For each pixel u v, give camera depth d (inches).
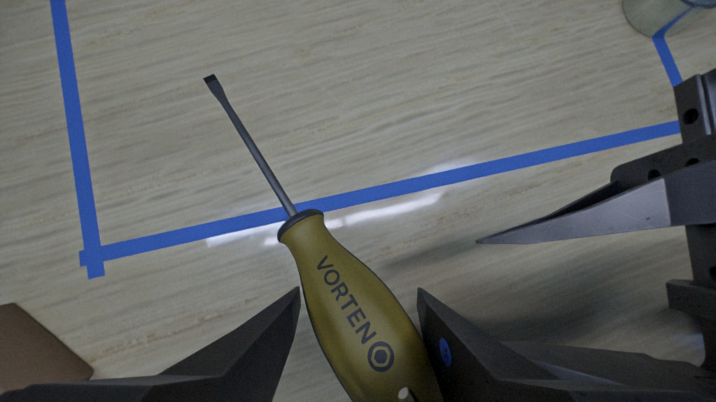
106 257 8.26
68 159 8.62
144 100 9.00
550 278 8.79
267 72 9.33
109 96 8.97
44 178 8.51
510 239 3.97
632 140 9.59
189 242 8.44
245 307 8.25
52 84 8.94
